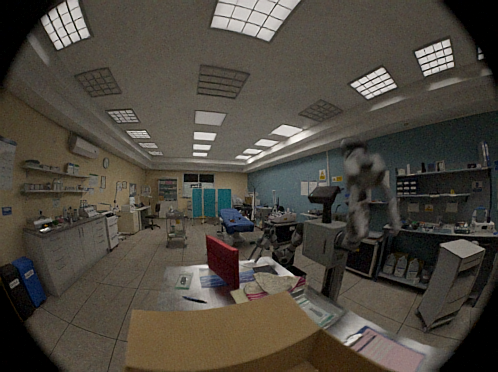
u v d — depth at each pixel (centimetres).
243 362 15.7
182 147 464.8
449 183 84.7
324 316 40.7
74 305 52.1
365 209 40.4
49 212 90.3
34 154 56.1
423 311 40.6
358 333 26.8
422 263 101.6
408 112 123.1
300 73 146.4
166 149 474.4
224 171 799.9
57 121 90.8
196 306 52.0
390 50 67.0
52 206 99.1
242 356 17.2
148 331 18.0
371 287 137.0
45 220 66.7
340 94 174.2
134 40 72.5
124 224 358.4
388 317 71.7
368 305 105.4
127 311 93.8
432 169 106.3
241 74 151.5
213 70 141.5
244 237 443.9
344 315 39.4
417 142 137.6
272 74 153.7
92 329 41.7
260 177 704.6
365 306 105.9
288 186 498.0
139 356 10.6
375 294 119.3
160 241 353.3
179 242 365.7
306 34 87.3
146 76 131.0
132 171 492.4
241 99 213.3
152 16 54.3
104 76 99.9
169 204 665.5
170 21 66.4
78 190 171.3
